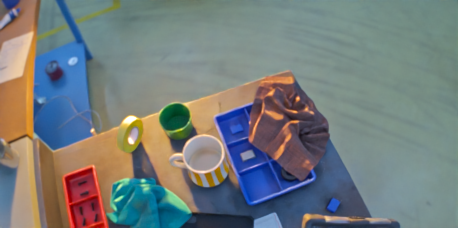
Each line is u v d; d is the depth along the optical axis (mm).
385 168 1728
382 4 2383
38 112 1633
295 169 733
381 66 2072
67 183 702
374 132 1834
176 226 673
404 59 2112
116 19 2247
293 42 2145
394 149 1784
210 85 1962
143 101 1899
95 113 1852
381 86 1993
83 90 1716
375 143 1801
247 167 752
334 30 2213
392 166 1734
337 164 763
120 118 1839
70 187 708
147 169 745
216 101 839
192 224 684
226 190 727
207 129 800
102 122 1823
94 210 686
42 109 1649
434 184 1683
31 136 825
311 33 2191
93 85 1952
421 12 2370
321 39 2166
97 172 735
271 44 2131
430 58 2130
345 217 644
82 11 2306
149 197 670
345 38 2180
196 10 2284
